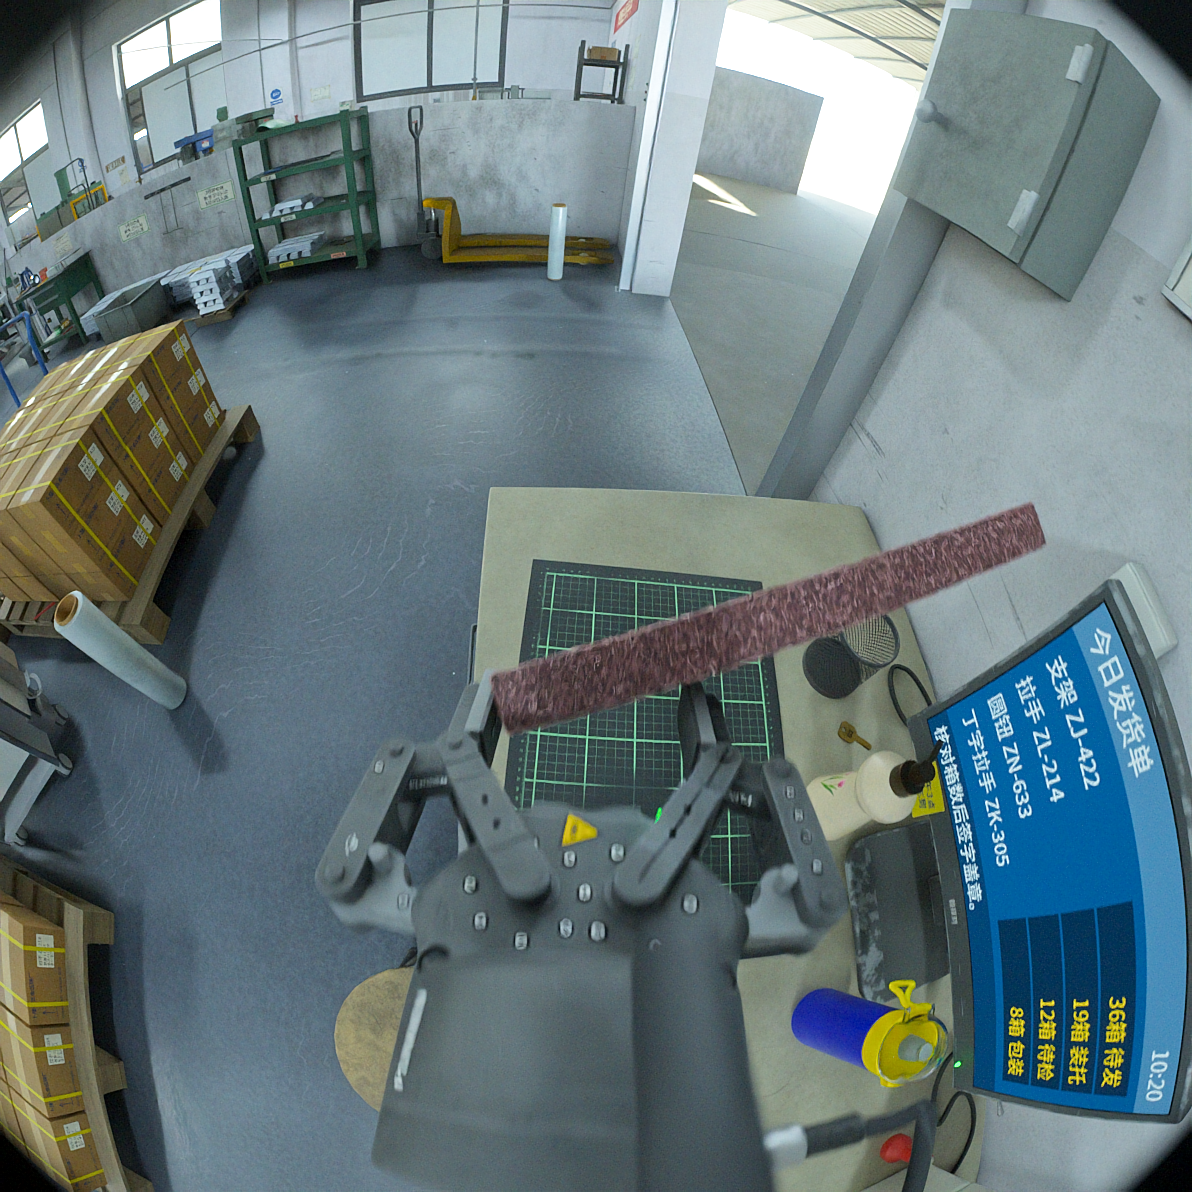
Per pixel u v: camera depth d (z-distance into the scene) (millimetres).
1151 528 246
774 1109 291
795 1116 284
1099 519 310
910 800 353
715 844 444
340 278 2697
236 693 1184
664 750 493
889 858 431
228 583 1368
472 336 2247
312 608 1359
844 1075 308
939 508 562
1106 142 119
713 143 6185
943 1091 276
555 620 562
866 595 163
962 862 327
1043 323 331
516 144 2477
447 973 70
